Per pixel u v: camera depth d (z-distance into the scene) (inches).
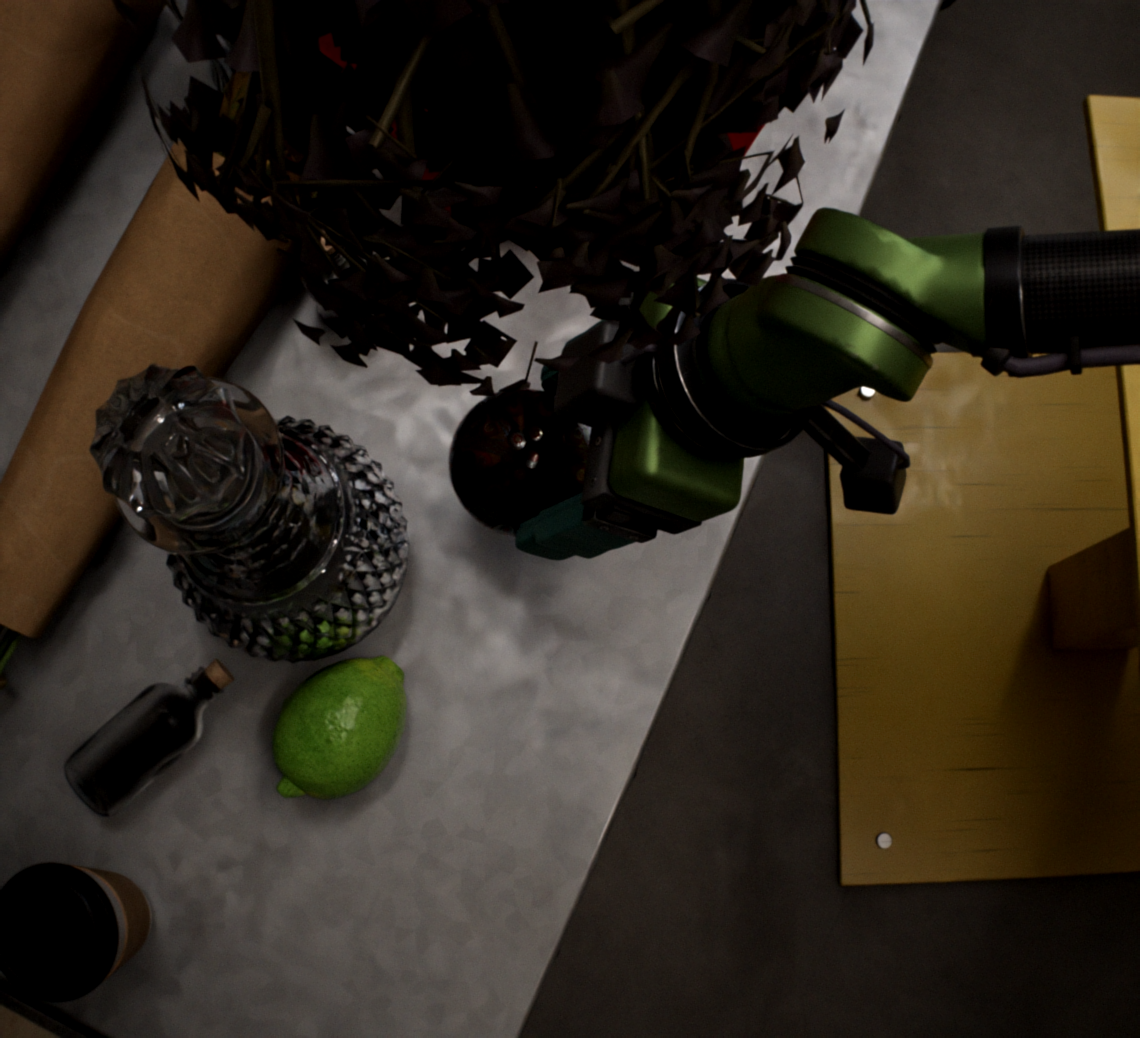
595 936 59.81
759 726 61.38
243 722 28.67
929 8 31.44
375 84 8.56
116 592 29.26
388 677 27.22
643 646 28.78
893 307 17.59
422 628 28.96
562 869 27.95
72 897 23.86
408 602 29.07
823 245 17.89
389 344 9.26
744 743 61.26
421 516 29.41
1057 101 66.83
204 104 8.06
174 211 27.11
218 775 28.47
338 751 26.22
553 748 28.42
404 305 7.99
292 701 26.84
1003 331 17.19
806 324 17.73
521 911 27.81
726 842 60.45
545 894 27.86
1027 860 59.38
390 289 7.96
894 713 60.81
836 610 61.75
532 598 29.02
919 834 59.76
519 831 28.12
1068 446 62.90
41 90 28.30
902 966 59.17
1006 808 59.86
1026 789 59.99
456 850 28.08
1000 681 60.94
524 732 28.50
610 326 21.59
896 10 31.45
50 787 28.49
